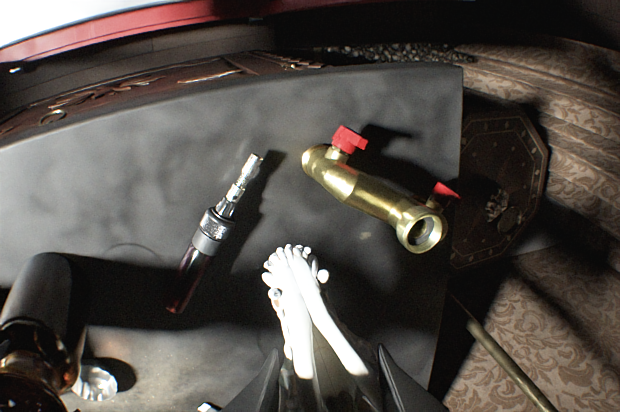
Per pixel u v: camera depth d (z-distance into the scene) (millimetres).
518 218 886
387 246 368
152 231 292
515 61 966
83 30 724
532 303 852
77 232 272
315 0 506
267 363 219
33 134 232
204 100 262
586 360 670
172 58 1017
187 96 258
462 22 1220
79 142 245
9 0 162
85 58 929
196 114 265
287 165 303
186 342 348
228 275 330
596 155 860
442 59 1266
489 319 835
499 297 889
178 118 262
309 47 1120
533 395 469
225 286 334
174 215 293
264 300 353
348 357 212
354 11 1101
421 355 463
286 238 331
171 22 801
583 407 575
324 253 350
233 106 271
